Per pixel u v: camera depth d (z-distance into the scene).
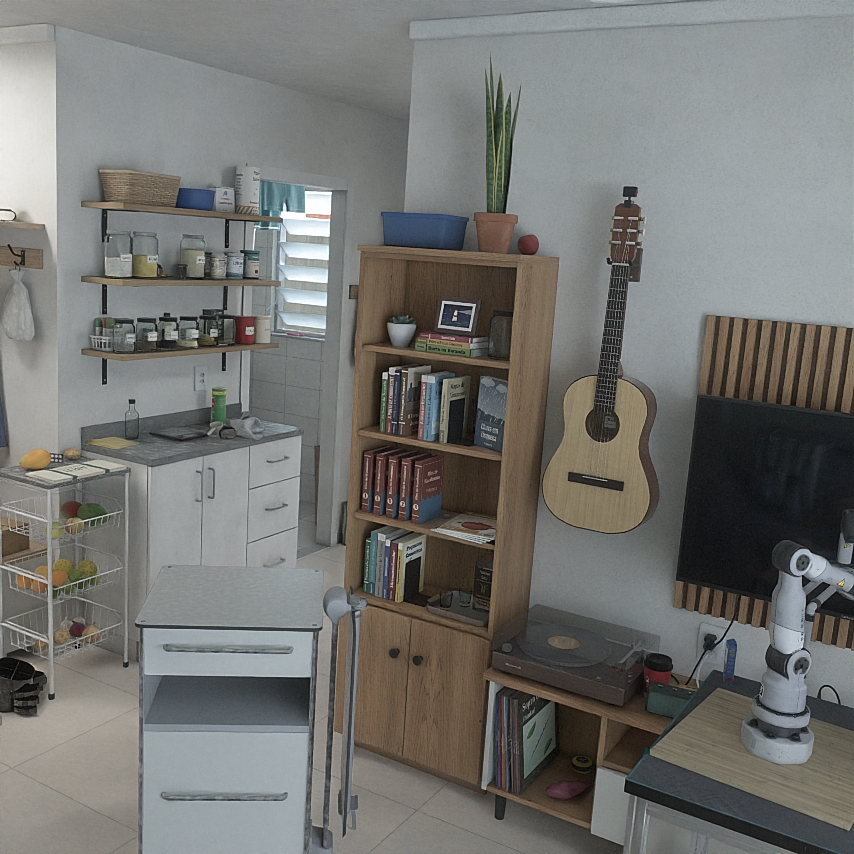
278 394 6.734
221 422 4.462
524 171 3.124
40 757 3.295
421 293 3.365
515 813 3.149
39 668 3.953
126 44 3.951
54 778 3.176
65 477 3.607
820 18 2.621
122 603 4.057
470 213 3.244
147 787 2.404
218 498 4.242
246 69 4.381
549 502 3.054
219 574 2.670
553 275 3.075
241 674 2.370
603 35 2.934
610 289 2.889
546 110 3.059
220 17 3.358
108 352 3.926
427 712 3.236
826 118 2.646
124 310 4.155
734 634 2.965
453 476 3.394
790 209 2.724
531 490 3.185
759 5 2.655
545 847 2.978
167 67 4.155
